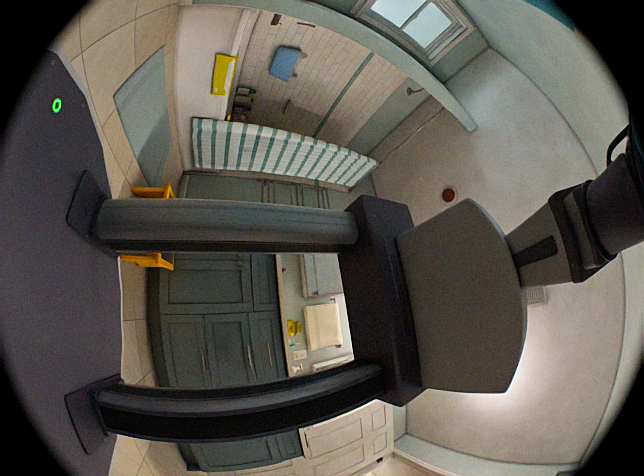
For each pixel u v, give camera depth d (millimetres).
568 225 80
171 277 878
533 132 741
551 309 712
